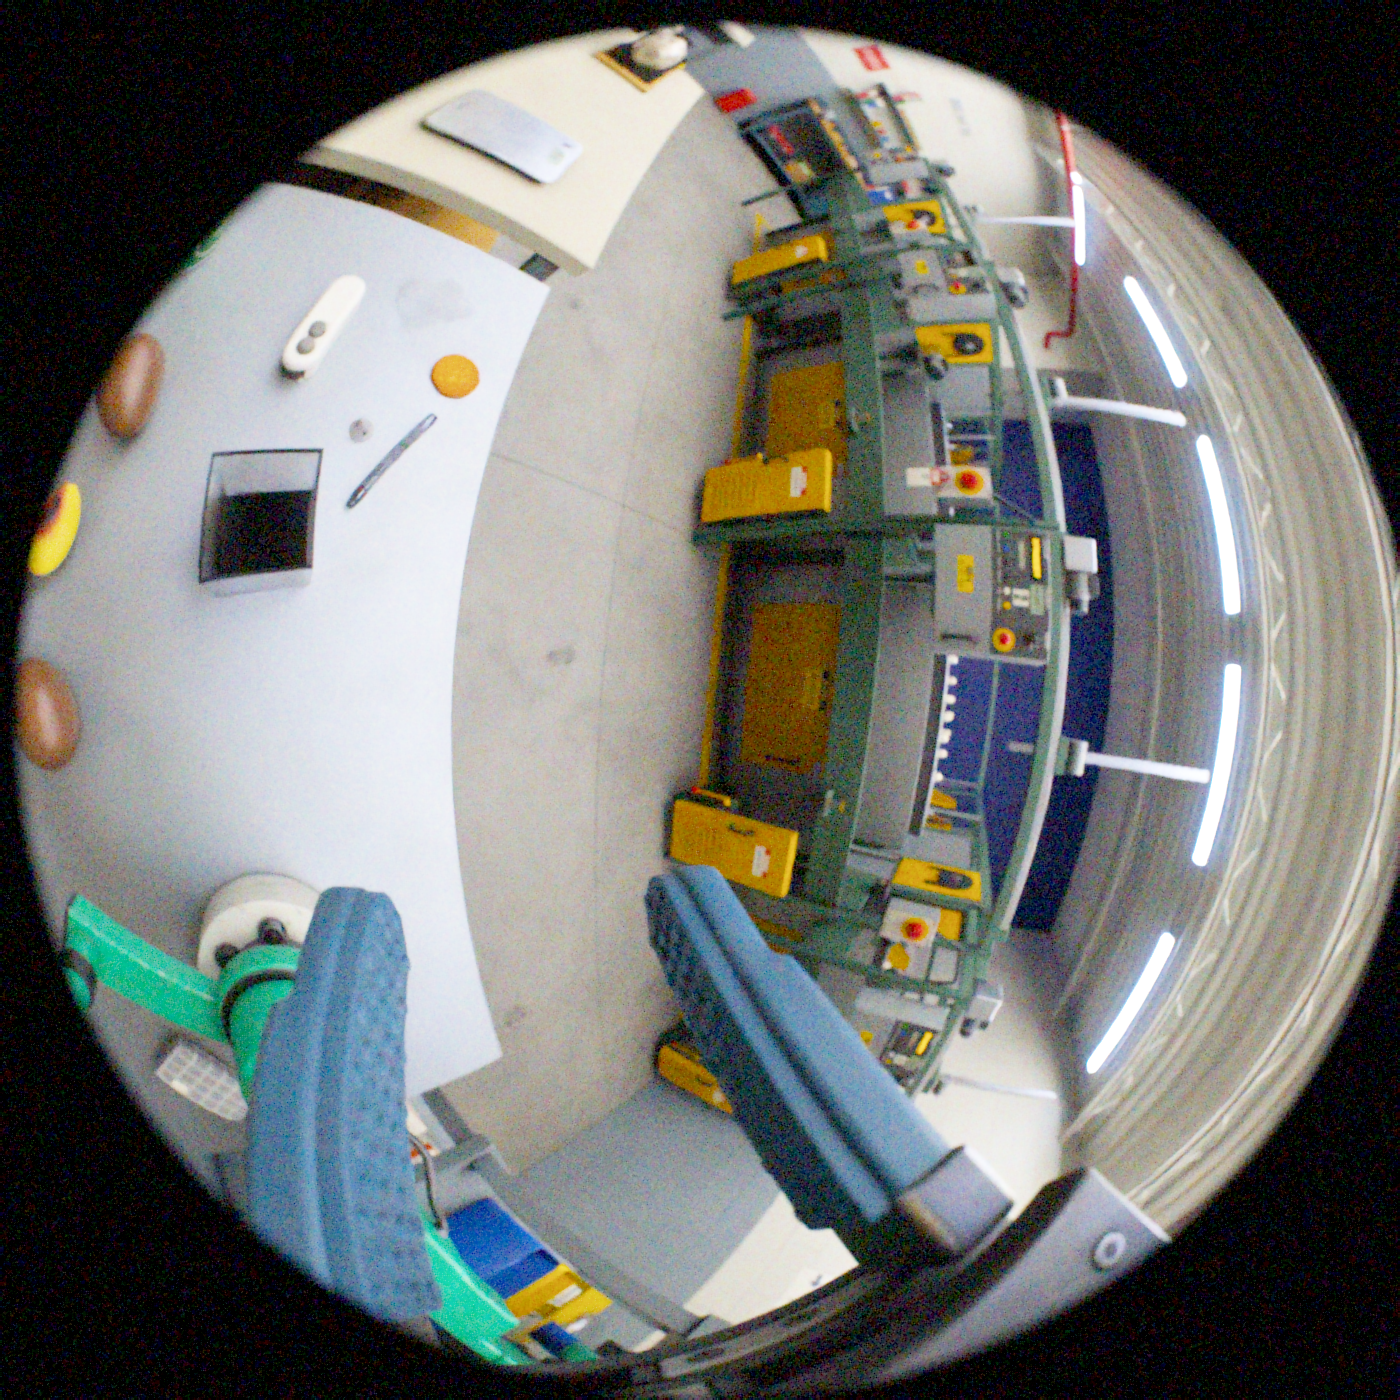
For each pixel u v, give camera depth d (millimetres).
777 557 2054
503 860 1260
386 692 265
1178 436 1313
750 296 1737
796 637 2071
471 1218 200
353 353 156
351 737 242
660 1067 2090
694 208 1247
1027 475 3849
